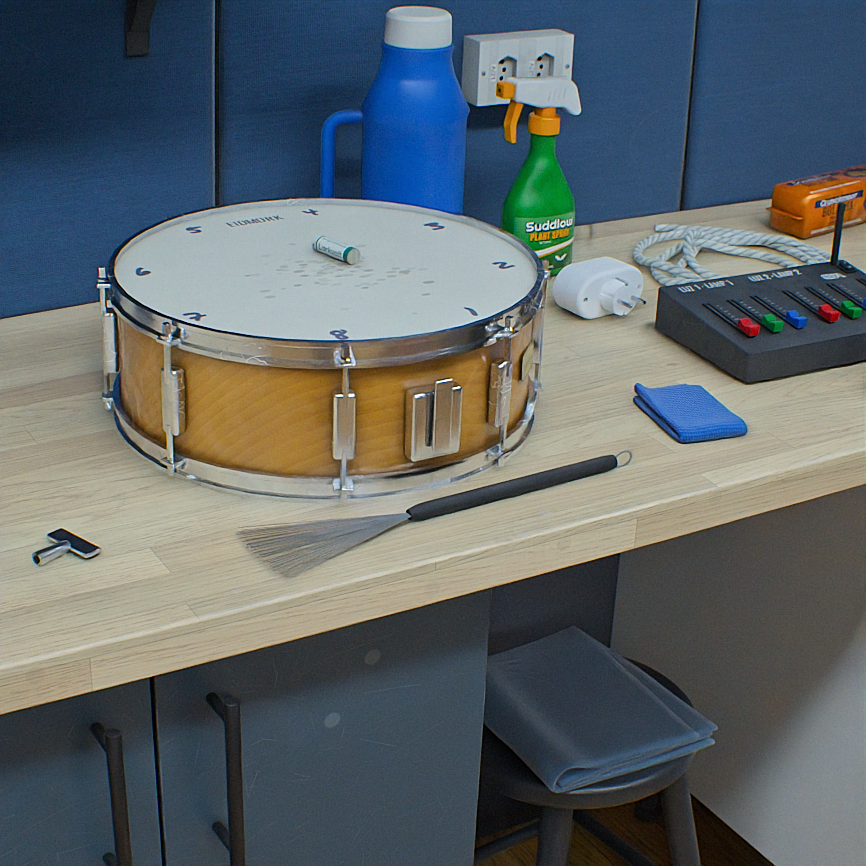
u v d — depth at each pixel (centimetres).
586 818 210.9
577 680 190.4
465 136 169.7
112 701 121.6
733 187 210.4
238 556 125.7
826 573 190.0
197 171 172.3
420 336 129.5
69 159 164.4
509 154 191.1
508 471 140.1
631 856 204.4
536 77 174.0
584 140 195.6
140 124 166.8
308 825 136.8
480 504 134.4
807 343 159.4
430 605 133.5
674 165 204.1
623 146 198.9
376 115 165.5
